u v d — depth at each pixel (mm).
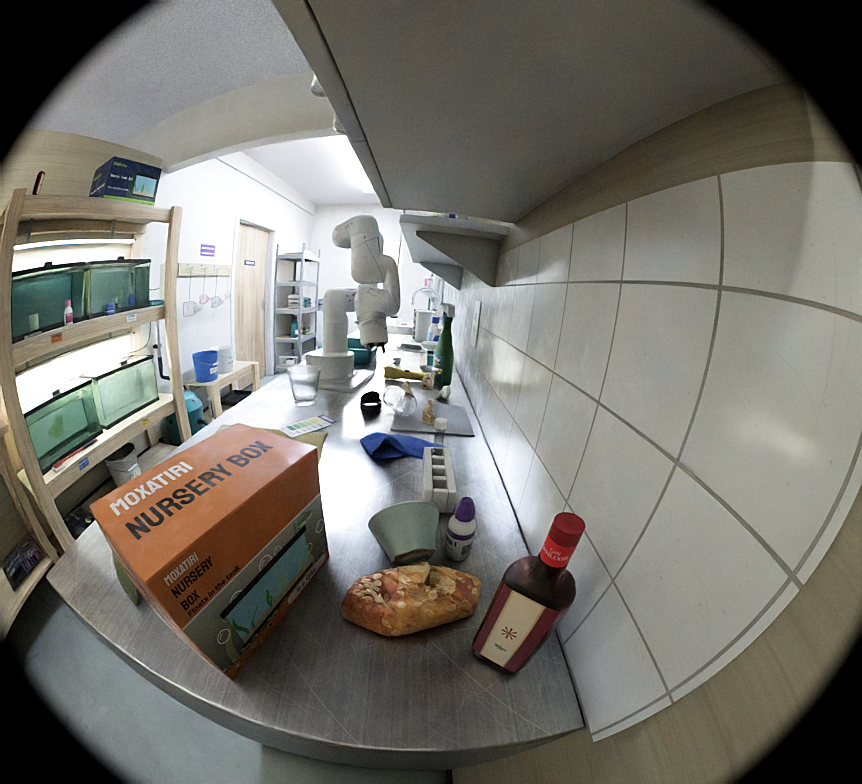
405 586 248
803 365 59
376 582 257
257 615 190
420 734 137
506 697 172
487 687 183
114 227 916
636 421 192
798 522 52
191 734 305
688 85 56
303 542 260
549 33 65
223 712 121
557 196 330
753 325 89
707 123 73
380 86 143
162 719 291
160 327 1717
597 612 188
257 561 194
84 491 975
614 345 226
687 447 138
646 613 135
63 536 544
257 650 185
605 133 158
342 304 863
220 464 215
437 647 224
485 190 375
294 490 239
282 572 227
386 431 655
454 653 218
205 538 144
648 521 162
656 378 173
